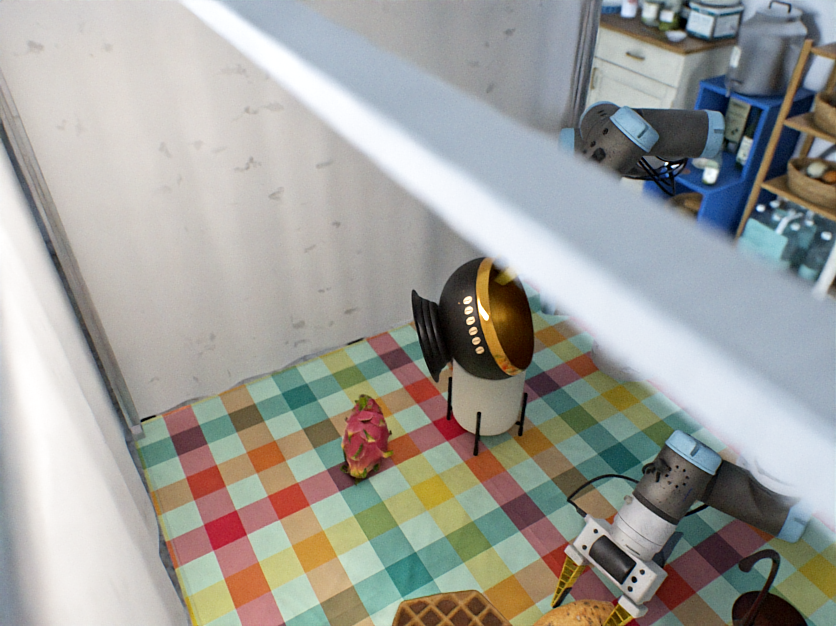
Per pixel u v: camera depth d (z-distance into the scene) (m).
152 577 0.687
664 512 0.762
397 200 1.155
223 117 0.911
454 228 1.269
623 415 1.133
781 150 2.963
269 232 1.056
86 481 0.411
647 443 1.084
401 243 1.215
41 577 0.116
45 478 0.308
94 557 0.359
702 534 0.950
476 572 0.903
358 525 0.960
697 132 0.855
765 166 2.849
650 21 3.217
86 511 0.376
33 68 0.765
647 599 0.779
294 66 0.247
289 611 0.859
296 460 1.054
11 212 0.592
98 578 0.353
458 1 1.007
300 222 1.076
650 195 3.208
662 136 0.860
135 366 1.058
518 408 1.039
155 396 1.110
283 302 1.150
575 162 0.175
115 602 0.377
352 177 1.079
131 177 0.894
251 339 1.155
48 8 0.745
